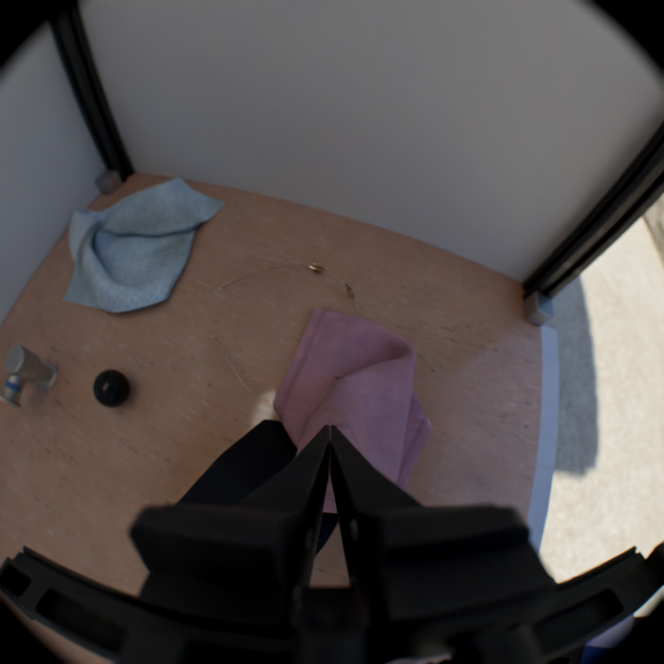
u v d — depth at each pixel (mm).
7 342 237
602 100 130
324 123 251
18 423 204
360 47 175
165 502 203
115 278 287
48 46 143
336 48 181
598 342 1525
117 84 234
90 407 226
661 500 1054
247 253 317
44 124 205
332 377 248
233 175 343
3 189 192
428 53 164
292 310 291
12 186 202
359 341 265
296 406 236
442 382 273
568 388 1358
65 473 195
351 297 291
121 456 213
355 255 328
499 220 279
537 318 302
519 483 234
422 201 298
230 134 287
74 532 174
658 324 1717
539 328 313
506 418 262
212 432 234
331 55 187
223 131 285
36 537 160
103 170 335
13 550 144
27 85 152
